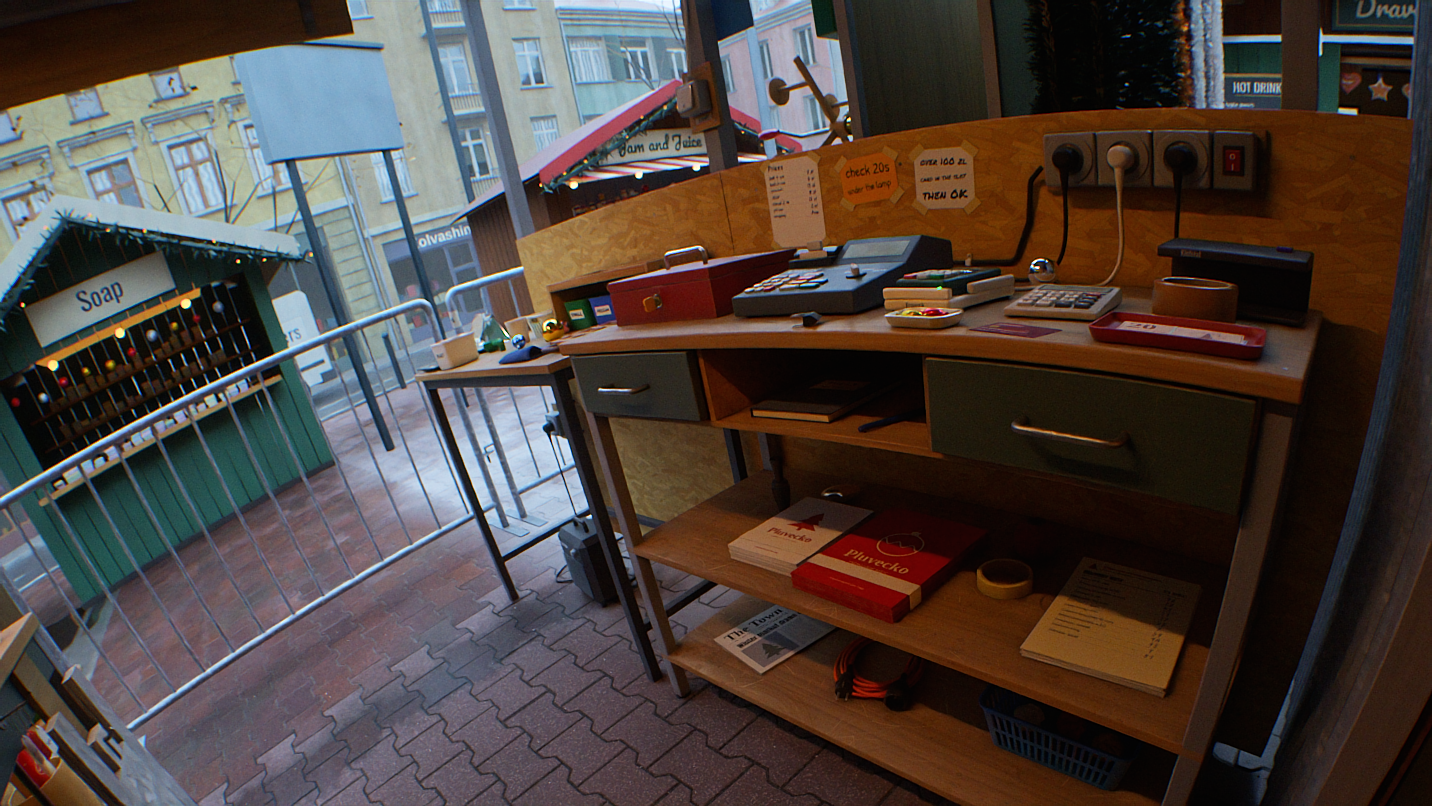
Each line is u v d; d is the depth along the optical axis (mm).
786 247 1273
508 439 4286
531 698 1768
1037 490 1233
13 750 502
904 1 1174
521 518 2903
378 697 1902
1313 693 929
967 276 758
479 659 1979
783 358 1058
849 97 1177
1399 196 554
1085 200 853
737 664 1515
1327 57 2184
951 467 1341
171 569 3911
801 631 1570
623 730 1604
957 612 1033
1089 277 927
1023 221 939
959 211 998
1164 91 1089
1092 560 1077
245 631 2564
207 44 958
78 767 612
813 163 1108
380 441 5555
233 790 1621
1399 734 477
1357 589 731
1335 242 648
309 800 1544
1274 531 906
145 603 3404
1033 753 1161
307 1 1075
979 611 1027
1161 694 808
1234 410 493
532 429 4383
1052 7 880
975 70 1454
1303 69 547
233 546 3883
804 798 1350
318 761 1678
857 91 1159
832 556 1174
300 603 2676
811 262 957
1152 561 1073
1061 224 902
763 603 1709
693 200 1346
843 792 1348
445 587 2467
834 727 1303
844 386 997
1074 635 924
